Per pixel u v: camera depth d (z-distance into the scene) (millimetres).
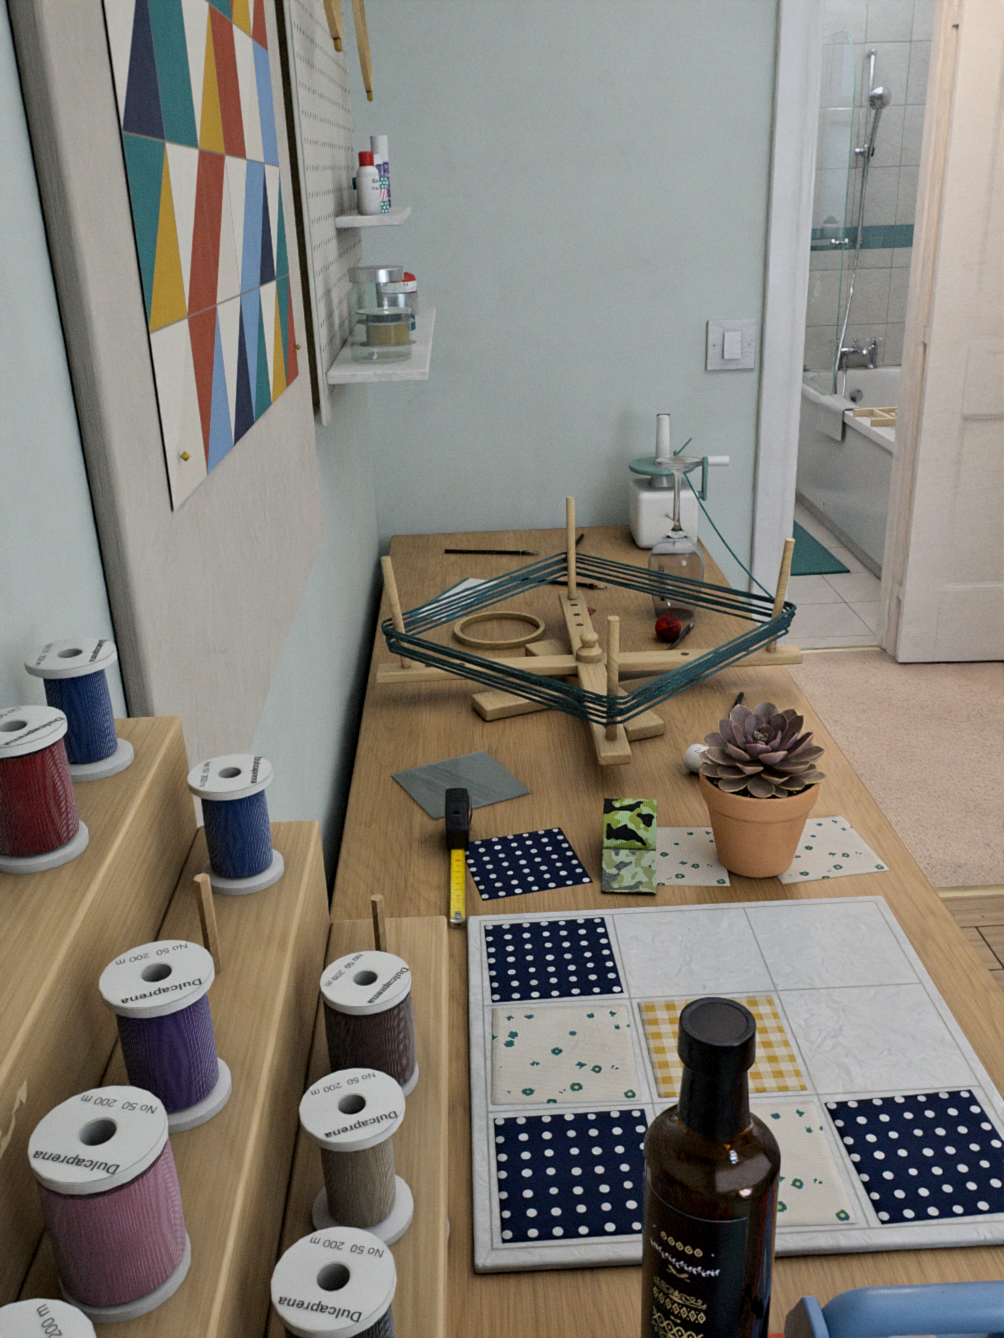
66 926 344
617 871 1119
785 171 2001
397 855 1176
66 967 334
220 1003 389
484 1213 760
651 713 1415
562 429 2172
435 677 1488
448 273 2061
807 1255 732
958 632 3811
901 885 1097
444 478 2199
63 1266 279
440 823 1230
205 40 760
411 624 1517
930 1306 593
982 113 3233
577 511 2233
